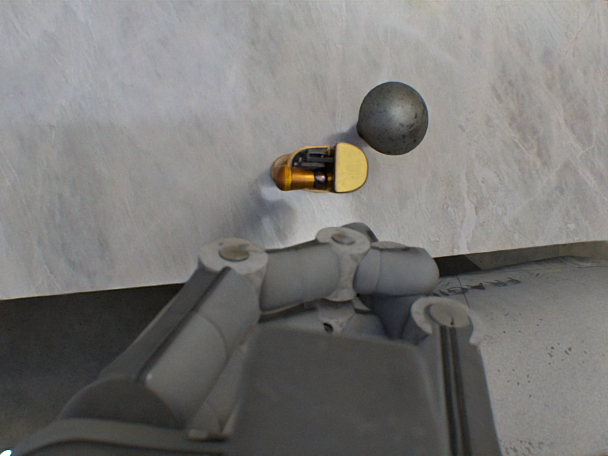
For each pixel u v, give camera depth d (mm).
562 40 248
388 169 236
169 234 219
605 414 202
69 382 962
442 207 243
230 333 80
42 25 202
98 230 214
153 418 60
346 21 226
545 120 250
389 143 191
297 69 224
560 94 250
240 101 220
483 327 100
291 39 222
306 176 160
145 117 213
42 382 952
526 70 245
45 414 958
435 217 243
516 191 250
